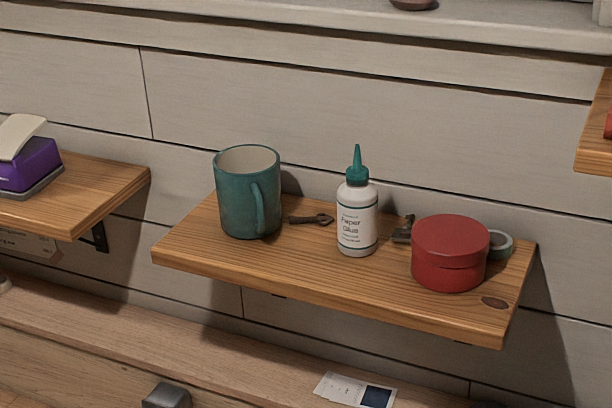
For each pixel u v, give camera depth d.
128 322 1.237
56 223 0.983
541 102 0.817
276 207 0.923
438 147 0.895
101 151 1.135
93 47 1.044
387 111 0.901
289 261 0.887
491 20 0.771
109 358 1.207
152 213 1.152
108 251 1.236
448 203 0.925
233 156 0.945
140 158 1.108
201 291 1.190
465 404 1.052
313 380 1.105
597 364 0.946
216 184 0.911
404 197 0.948
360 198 0.847
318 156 0.974
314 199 1.004
